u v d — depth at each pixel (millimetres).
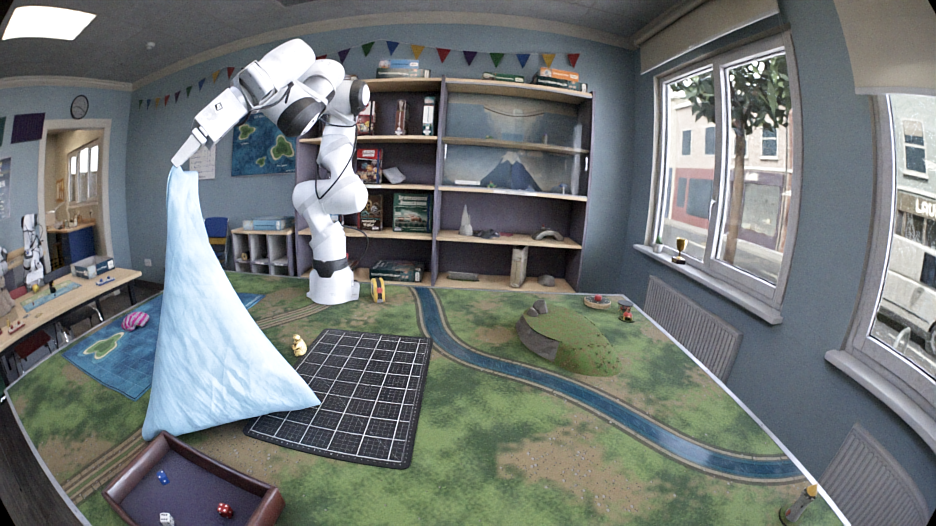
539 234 2573
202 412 376
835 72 546
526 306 1126
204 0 1320
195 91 2386
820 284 804
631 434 509
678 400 592
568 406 605
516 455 476
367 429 506
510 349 833
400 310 1030
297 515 307
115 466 221
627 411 577
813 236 852
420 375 690
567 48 2420
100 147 2013
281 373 474
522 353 814
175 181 392
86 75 1290
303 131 617
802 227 918
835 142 660
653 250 2238
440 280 2663
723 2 1026
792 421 817
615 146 2636
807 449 672
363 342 806
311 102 590
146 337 602
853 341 596
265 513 268
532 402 620
